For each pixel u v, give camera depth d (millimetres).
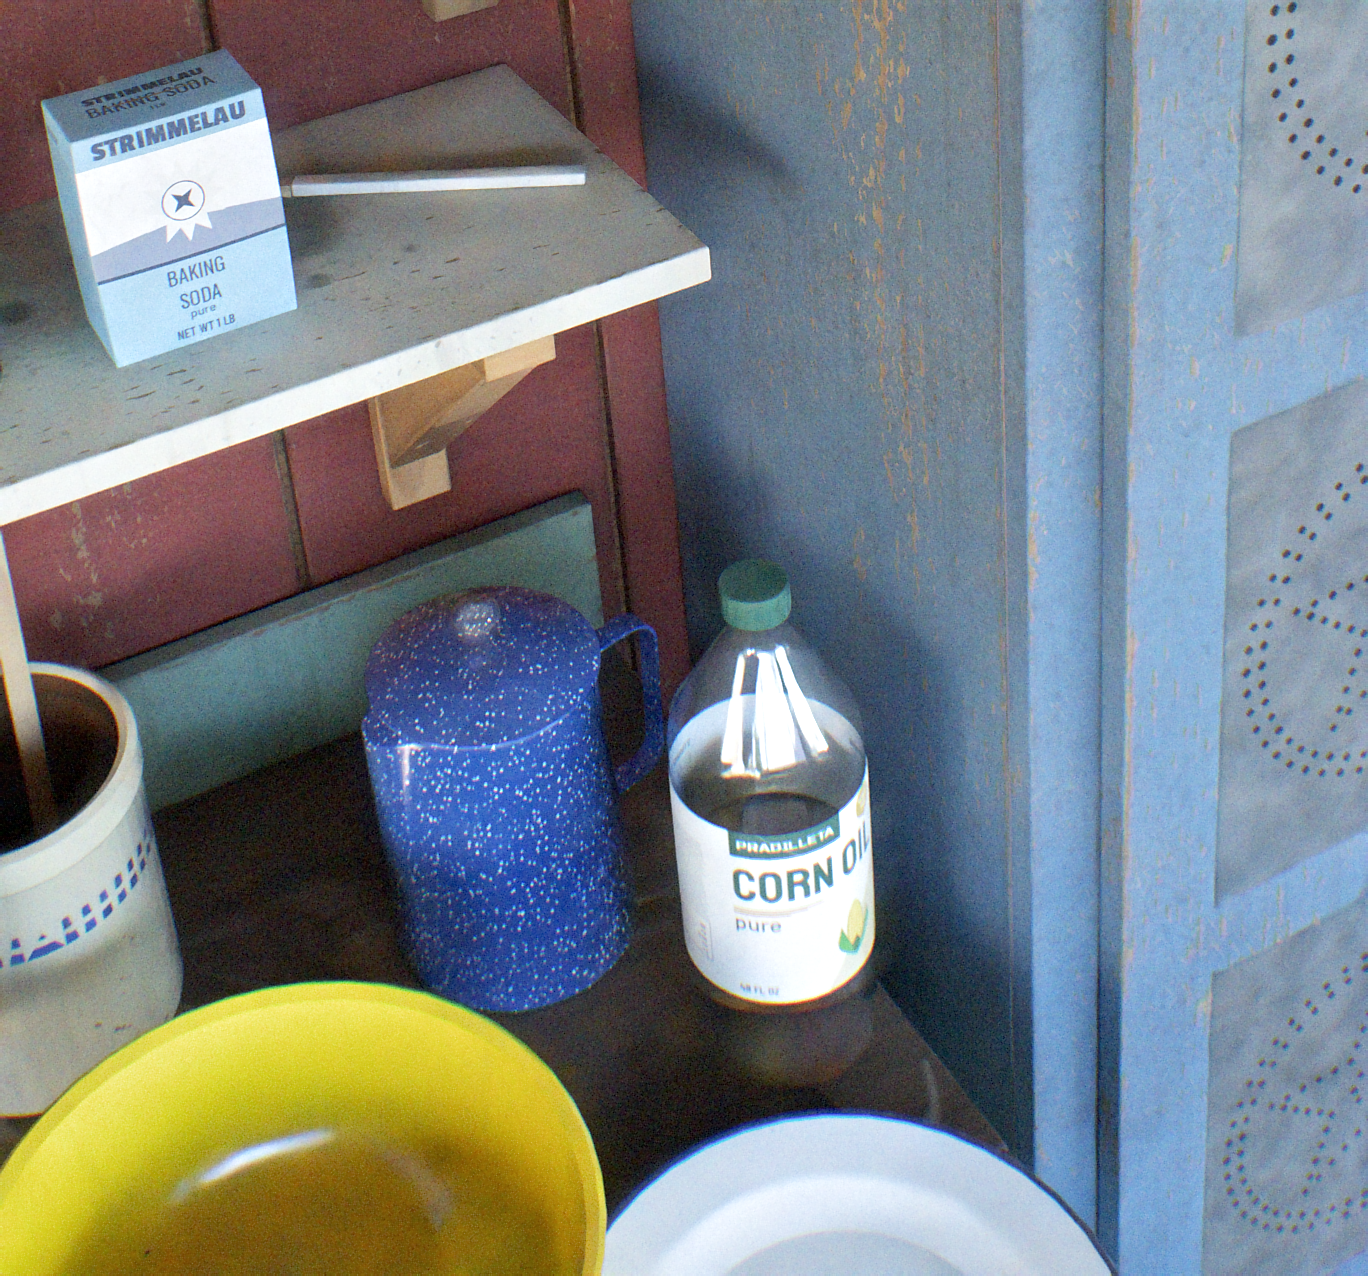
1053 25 988
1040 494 1088
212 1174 1102
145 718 1357
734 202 1294
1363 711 1226
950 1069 1346
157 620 1363
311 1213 1103
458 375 1194
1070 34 995
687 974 1245
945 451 1146
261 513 1369
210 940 1293
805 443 1295
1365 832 1268
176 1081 1090
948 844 1266
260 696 1388
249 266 1095
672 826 1340
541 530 1439
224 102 1059
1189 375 1073
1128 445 1072
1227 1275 1366
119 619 1351
